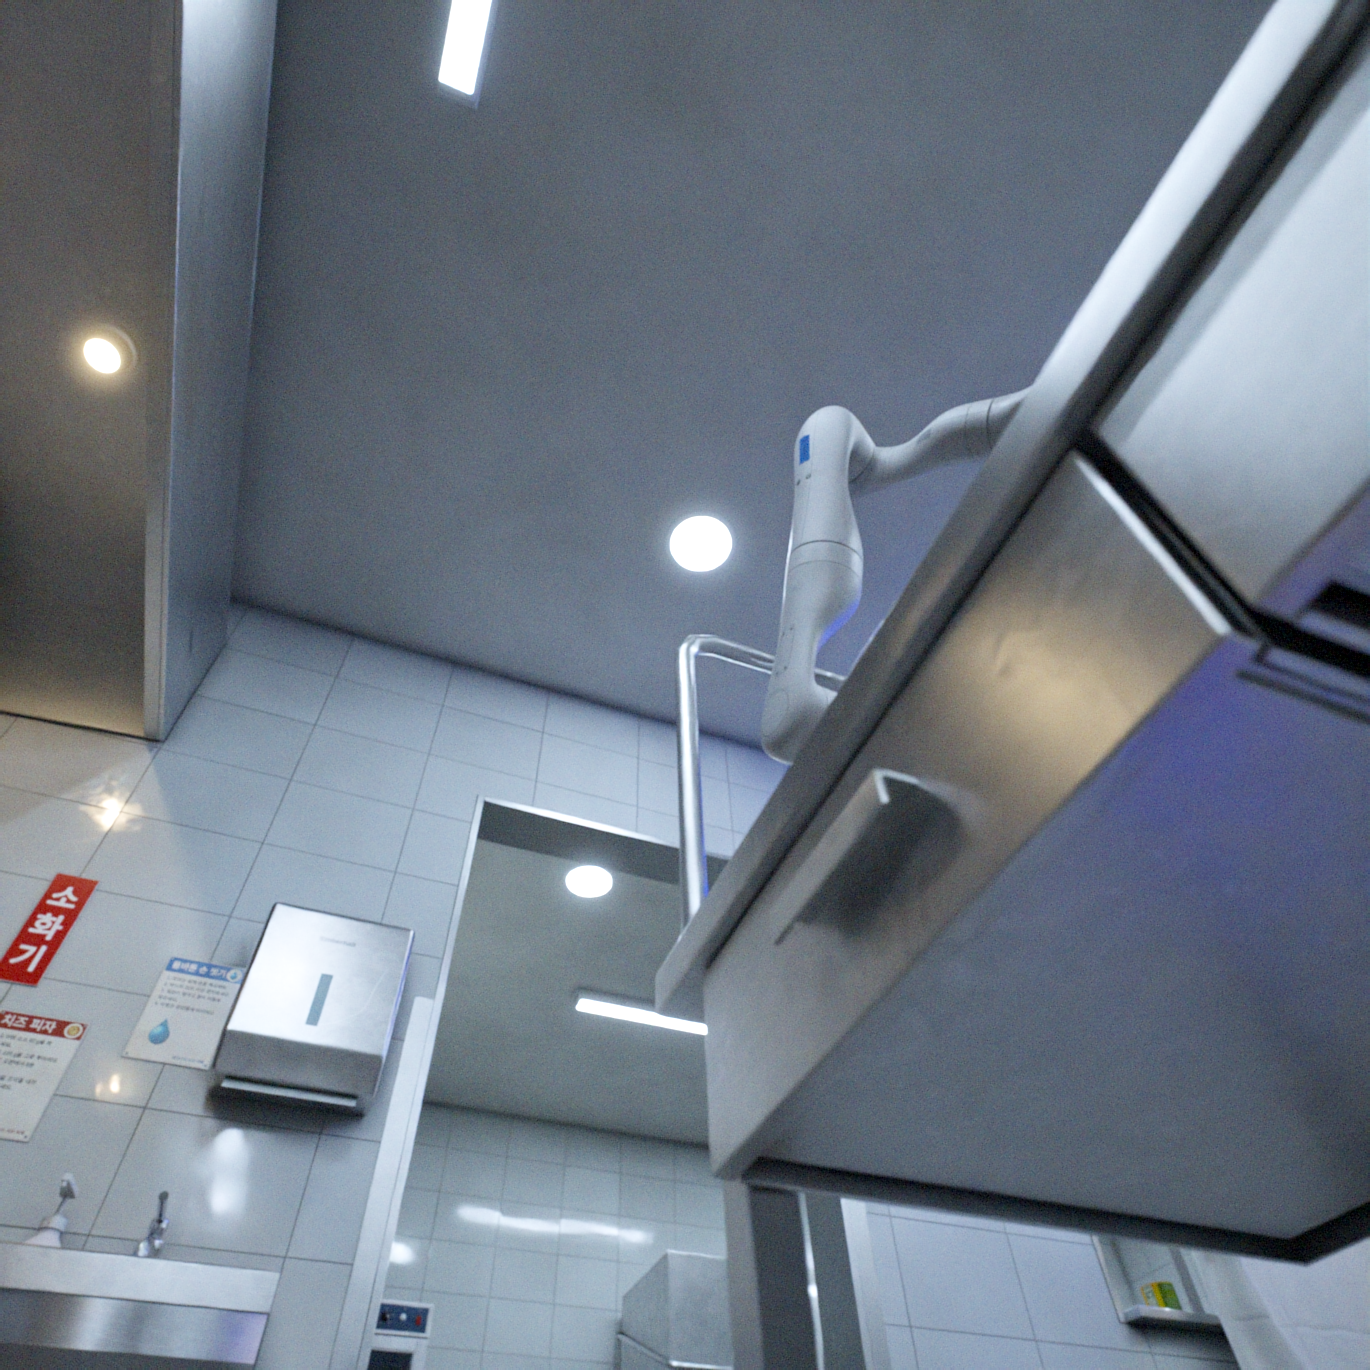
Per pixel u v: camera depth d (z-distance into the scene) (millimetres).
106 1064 1578
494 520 2403
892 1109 534
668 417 2229
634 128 1838
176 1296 1101
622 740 2728
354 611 2582
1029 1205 634
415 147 1853
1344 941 432
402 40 1740
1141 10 1729
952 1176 596
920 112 1829
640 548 2465
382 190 1902
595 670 2734
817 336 2110
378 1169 1613
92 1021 1620
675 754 2772
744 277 2024
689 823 857
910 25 1738
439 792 2313
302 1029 1619
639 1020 4006
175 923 1808
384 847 2127
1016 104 1823
